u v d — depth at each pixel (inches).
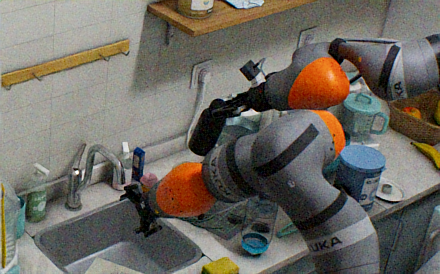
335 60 85.74
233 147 75.18
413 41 80.86
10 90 94.26
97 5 95.71
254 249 95.94
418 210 113.18
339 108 116.42
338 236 67.48
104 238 106.13
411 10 125.87
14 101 95.33
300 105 85.44
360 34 127.92
